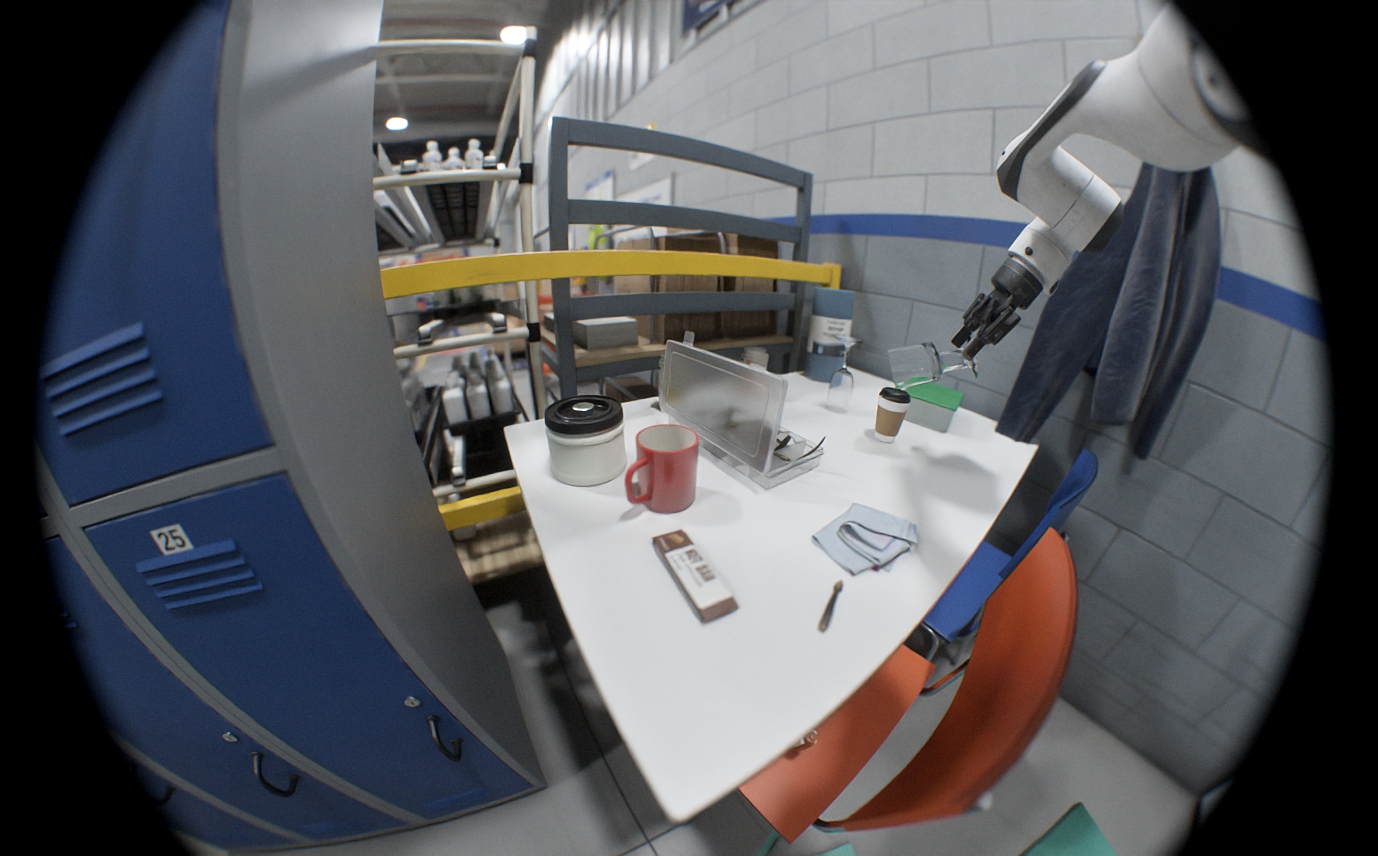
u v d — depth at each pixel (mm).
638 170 2233
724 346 1126
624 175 2424
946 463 608
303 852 261
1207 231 229
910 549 406
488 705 497
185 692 136
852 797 578
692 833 534
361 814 329
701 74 1450
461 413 1057
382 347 468
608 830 531
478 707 438
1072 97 144
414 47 403
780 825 306
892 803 179
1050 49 369
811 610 334
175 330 108
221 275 121
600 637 304
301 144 172
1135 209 353
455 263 590
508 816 523
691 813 171
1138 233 365
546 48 3604
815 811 317
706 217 924
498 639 897
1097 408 492
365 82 289
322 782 270
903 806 158
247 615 185
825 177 1117
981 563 715
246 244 126
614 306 896
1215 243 216
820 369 1028
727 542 430
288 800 235
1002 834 385
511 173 642
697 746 215
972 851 378
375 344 432
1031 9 341
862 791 587
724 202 1611
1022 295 386
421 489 575
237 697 181
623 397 1448
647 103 1931
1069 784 416
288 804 235
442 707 352
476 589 1154
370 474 339
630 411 799
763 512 484
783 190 1297
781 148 1231
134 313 81
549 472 561
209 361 132
